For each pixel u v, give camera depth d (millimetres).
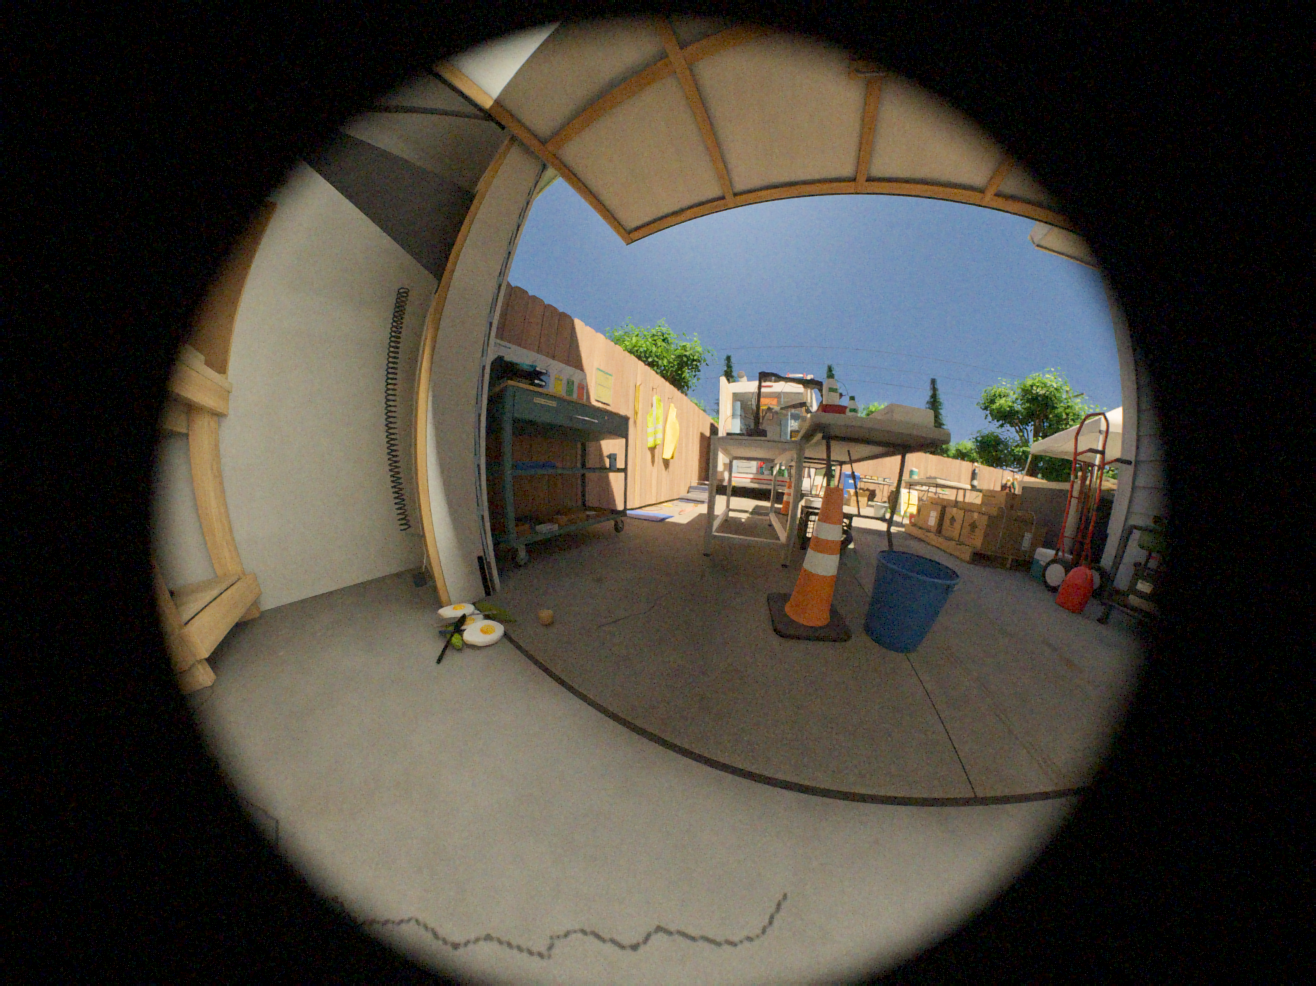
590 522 1348
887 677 358
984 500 970
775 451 1404
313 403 291
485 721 280
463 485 599
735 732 318
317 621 274
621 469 1629
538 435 1306
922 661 361
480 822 114
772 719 335
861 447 946
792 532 1061
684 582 956
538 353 1257
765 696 394
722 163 337
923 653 386
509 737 265
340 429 420
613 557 1204
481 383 589
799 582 656
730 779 229
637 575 1007
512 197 324
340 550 472
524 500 1419
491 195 268
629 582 937
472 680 361
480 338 517
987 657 258
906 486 4341
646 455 2748
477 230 319
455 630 455
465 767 183
